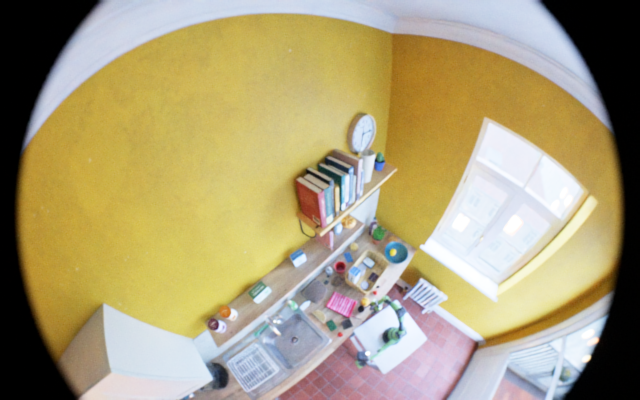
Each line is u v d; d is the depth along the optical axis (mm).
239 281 934
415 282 2049
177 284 621
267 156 688
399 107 1063
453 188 1087
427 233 1515
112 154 256
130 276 419
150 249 469
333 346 1209
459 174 993
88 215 236
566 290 376
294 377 1039
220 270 791
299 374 1057
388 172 1202
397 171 1423
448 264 1443
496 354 977
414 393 1275
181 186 485
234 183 641
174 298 630
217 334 810
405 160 1300
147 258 468
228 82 420
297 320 1529
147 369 318
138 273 448
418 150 1159
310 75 601
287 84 564
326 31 502
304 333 1438
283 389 963
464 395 902
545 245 631
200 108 407
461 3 189
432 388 1254
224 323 858
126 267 398
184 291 665
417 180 1314
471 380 1027
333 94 738
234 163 599
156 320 573
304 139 776
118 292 379
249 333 1302
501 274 1104
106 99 169
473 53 464
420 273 1884
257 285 965
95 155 209
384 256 1732
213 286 799
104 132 208
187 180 493
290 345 1362
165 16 143
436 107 862
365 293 1417
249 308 933
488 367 941
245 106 510
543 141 395
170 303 619
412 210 1525
